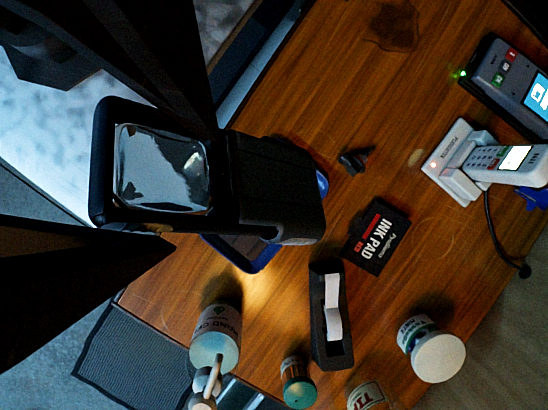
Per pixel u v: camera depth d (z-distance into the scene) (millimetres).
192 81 79
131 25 54
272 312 500
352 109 473
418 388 523
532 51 472
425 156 483
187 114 92
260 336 504
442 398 486
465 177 440
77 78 468
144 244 95
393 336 511
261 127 472
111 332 1422
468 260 502
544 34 446
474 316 513
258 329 502
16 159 486
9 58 461
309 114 472
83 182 493
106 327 1419
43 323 57
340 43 463
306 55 463
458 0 461
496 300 510
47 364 1438
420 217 492
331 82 468
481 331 501
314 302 464
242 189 113
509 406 377
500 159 380
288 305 500
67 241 80
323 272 439
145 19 56
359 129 476
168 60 67
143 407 1465
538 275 462
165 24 62
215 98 1098
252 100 467
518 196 495
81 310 67
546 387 345
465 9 463
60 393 1456
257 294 497
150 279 489
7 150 484
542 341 393
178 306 495
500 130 483
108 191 82
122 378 1447
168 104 92
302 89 468
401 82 471
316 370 513
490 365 447
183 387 1458
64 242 80
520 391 377
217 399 1351
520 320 447
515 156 356
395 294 504
